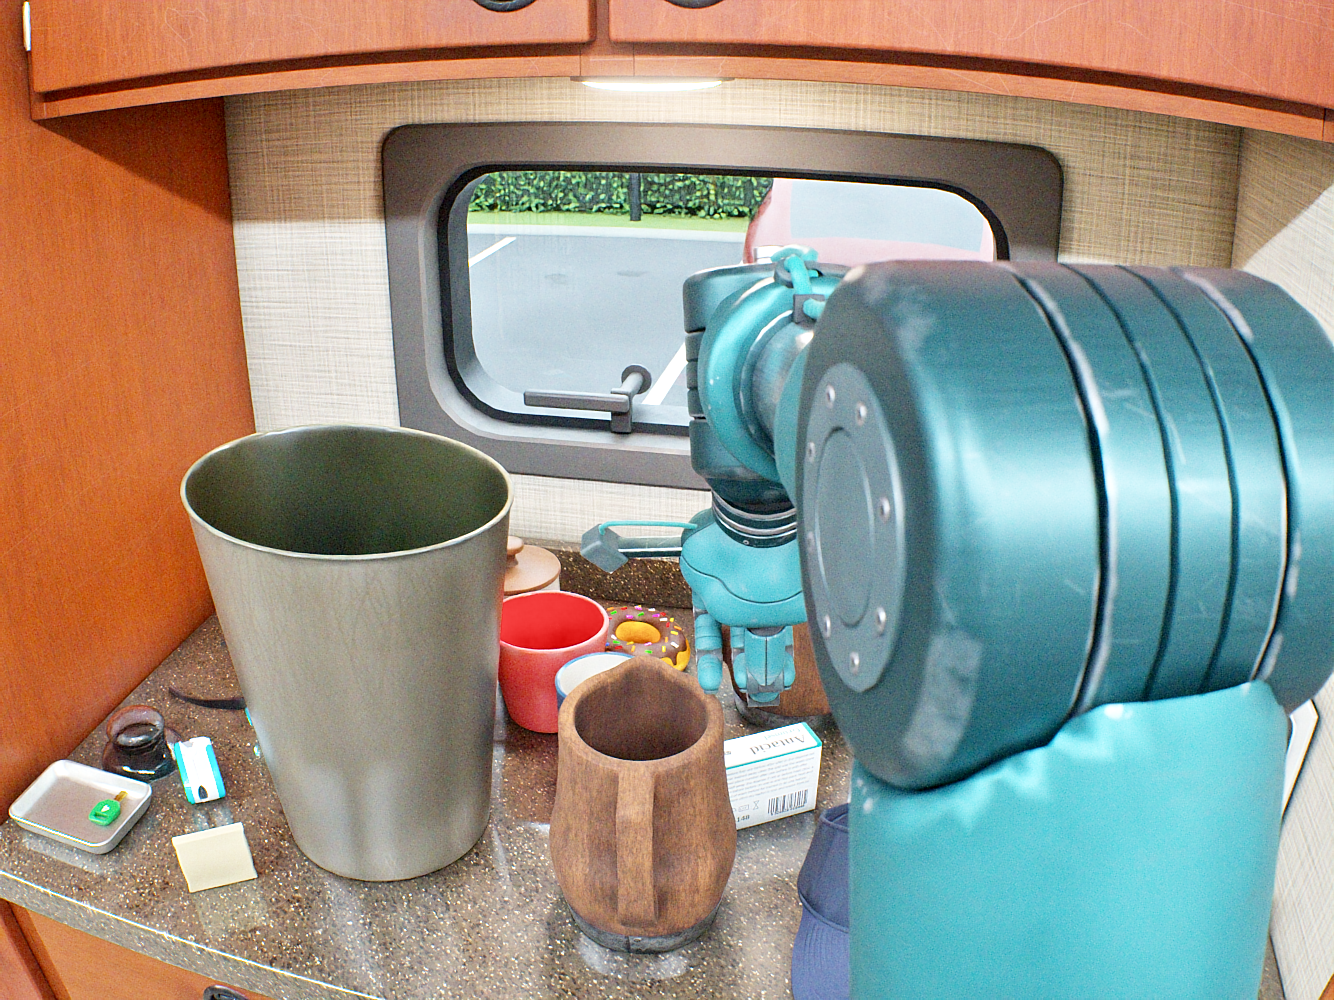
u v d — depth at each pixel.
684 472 1.136
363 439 0.858
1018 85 0.640
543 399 1.149
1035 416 0.178
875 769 0.220
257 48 0.713
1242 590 0.183
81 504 0.938
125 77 0.742
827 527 0.237
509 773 0.936
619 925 0.727
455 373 1.190
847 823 0.839
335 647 0.691
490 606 0.738
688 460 1.130
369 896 0.792
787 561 0.643
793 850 0.846
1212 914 0.187
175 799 0.880
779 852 0.845
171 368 1.062
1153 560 0.178
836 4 0.626
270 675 0.724
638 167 1.057
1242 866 0.190
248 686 0.756
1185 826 0.184
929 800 0.205
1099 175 0.932
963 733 0.188
